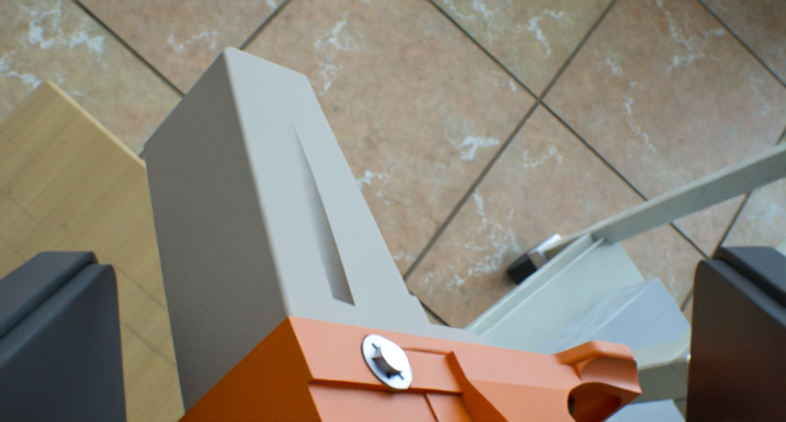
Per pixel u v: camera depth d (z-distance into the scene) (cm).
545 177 141.6
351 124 133.3
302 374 8.5
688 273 146.3
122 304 35.5
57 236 35.3
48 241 35.1
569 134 144.5
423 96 137.9
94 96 122.5
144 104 124.4
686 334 58.6
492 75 142.3
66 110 36.4
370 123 134.3
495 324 109.5
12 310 8.2
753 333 8.8
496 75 142.6
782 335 8.1
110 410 10.3
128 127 123.1
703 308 10.3
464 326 132.3
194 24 129.0
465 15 143.1
